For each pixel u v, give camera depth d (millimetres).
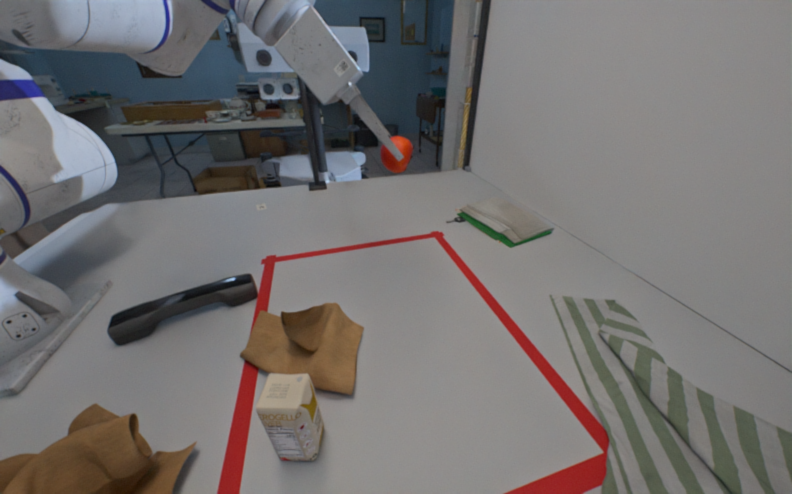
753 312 416
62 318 451
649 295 519
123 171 3513
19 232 1199
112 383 378
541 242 676
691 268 481
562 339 436
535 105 758
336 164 1812
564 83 664
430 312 485
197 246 666
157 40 317
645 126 516
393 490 282
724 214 431
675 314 479
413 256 628
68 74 3503
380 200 890
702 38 426
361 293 526
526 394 364
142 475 271
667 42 467
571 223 702
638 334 428
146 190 2970
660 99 488
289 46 334
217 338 440
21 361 391
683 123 462
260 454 308
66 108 2784
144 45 309
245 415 343
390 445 315
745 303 423
